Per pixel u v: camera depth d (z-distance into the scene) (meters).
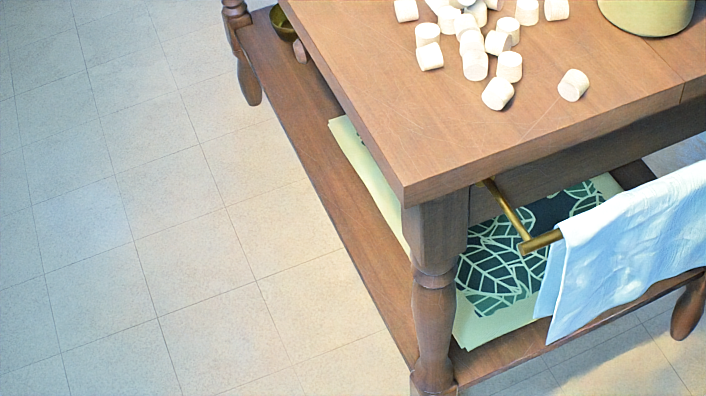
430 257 0.865
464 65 0.785
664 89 0.773
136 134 1.874
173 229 1.685
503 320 1.214
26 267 1.645
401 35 0.846
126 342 1.515
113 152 1.842
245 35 1.694
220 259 1.628
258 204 1.713
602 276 0.846
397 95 0.788
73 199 1.759
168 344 1.508
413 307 0.979
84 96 1.977
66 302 1.582
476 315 1.223
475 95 0.781
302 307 1.544
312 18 0.874
